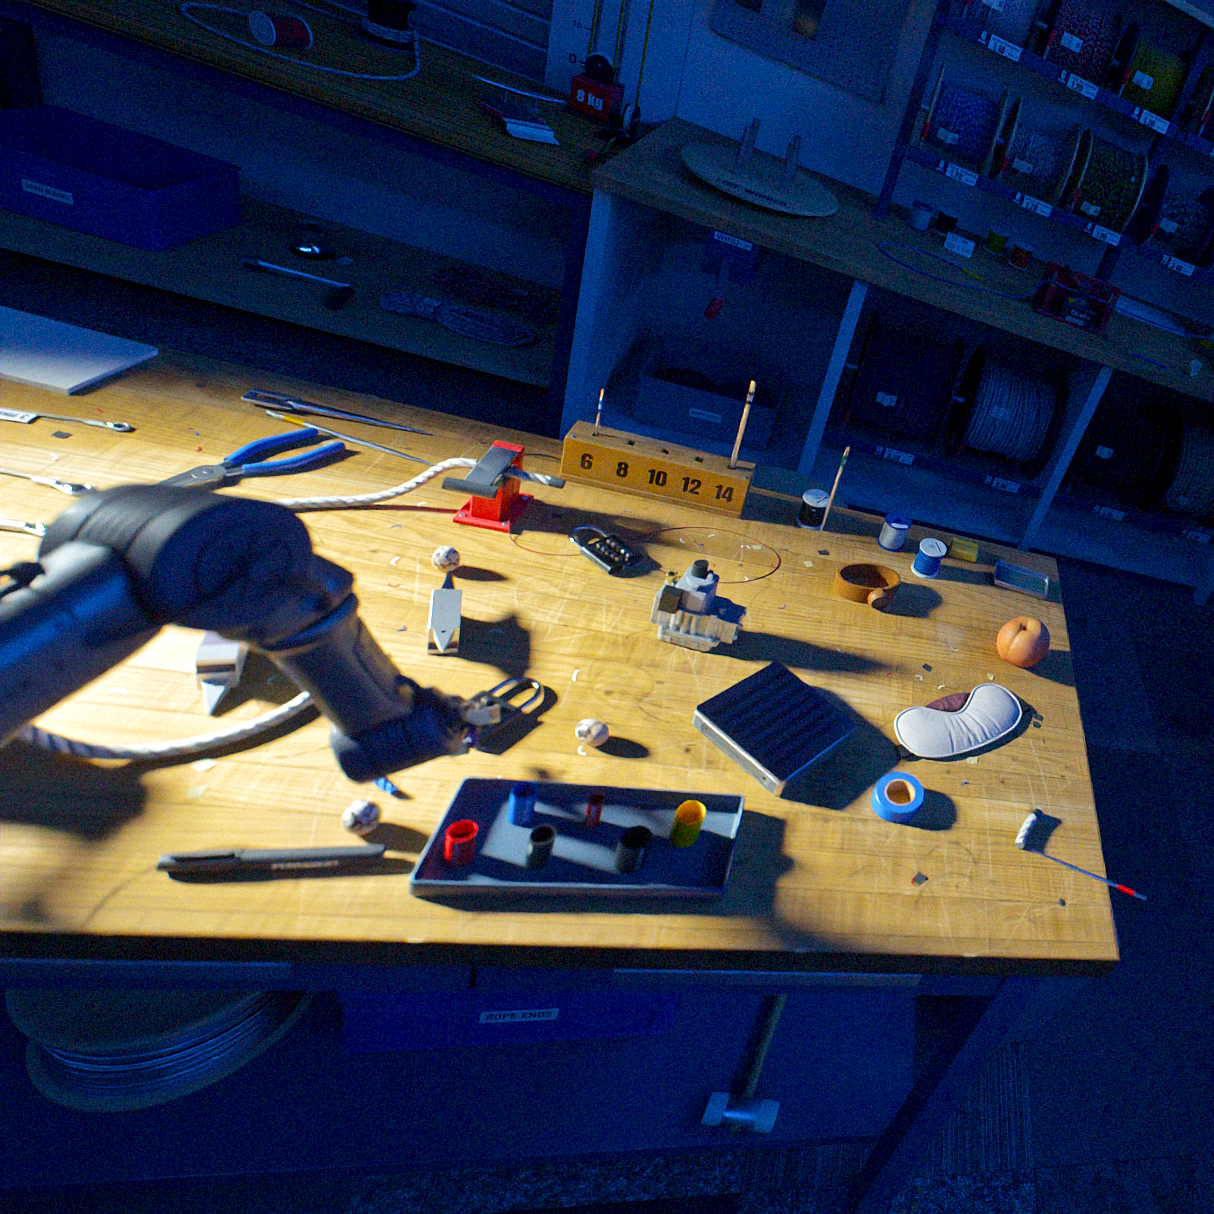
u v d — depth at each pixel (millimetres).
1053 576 1510
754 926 811
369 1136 1046
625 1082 1196
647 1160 1286
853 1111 1287
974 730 1121
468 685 881
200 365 1065
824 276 2967
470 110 2100
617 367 2646
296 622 541
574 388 2324
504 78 2371
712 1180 1300
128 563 457
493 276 2674
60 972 645
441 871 733
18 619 419
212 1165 973
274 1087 1044
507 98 2264
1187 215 2857
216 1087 1024
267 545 506
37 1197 1020
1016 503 3149
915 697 1136
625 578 1085
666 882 806
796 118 2675
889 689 1127
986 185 2548
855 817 952
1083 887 1008
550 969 813
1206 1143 1665
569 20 2396
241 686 786
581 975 828
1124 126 2899
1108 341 2668
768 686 1009
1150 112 2551
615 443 1177
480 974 795
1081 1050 1705
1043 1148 1533
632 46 2461
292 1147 1011
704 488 1229
